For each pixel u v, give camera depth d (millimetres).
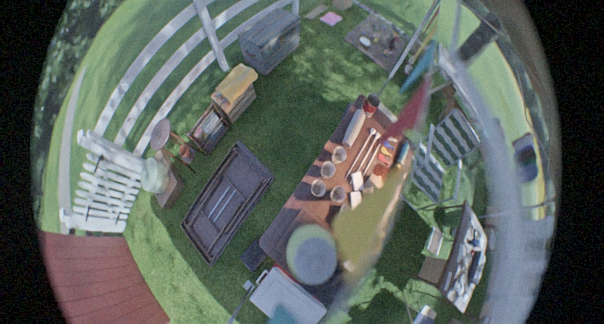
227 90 1569
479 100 81
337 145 1021
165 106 1538
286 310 210
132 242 1395
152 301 1139
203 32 1413
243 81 1582
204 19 1242
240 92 1590
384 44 2349
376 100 999
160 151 1562
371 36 2364
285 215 911
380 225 149
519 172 854
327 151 1009
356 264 143
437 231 1532
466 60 2707
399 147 1034
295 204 928
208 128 1567
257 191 1653
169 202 1486
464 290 733
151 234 1459
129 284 966
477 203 1648
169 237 1487
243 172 1697
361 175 978
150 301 1109
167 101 1530
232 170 1699
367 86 2037
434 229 1551
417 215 1623
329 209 924
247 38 1597
